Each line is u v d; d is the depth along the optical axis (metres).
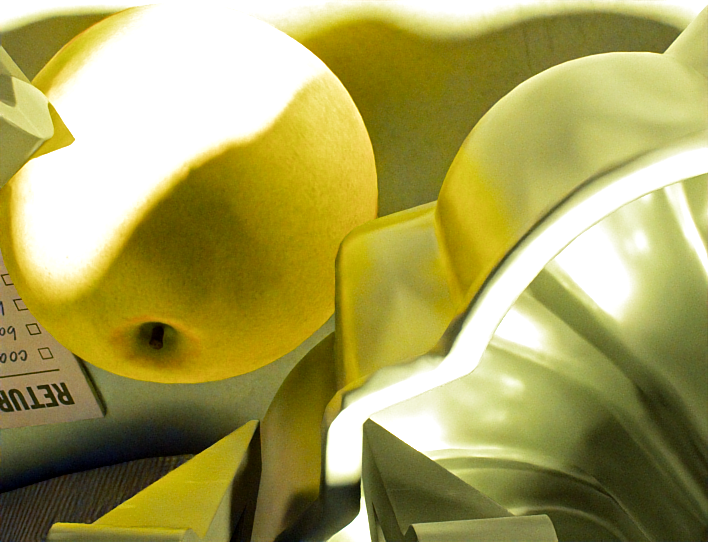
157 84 0.371
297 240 0.375
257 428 0.295
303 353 0.494
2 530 0.534
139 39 0.381
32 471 0.550
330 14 0.429
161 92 0.369
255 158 0.369
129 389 0.519
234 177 0.366
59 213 0.371
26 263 0.383
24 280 0.388
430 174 0.449
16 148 0.245
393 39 0.429
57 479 0.537
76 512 0.518
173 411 0.519
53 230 0.373
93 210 0.367
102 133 0.368
